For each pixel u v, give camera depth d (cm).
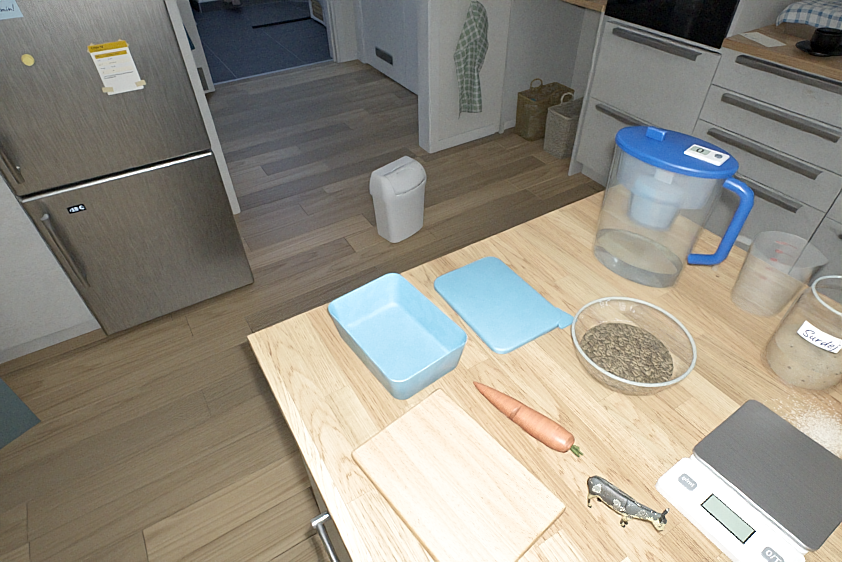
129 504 154.7
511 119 334.2
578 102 312.0
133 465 164.1
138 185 173.9
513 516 60.0
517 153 315.6
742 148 202.3
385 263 237.9
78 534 148.5
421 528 59.1
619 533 60.1
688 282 92.5
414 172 233.5
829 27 181.9
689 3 206.7
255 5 588.6
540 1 293.2
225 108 373.1
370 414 72.7
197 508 153.4
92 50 146.3
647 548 58.9
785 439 66.2
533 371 78.0
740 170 209.6
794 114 185.7
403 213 239.3
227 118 360.1
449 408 71.2
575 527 60.7
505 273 93.5
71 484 159.8
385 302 88.2
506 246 101.2
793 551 57.0
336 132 341.3
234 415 177.4
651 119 236.3
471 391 75.4
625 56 236.2
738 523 59.2
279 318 212.2
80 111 153.2
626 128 84.6
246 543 145.6
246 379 188.9
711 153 76.4
